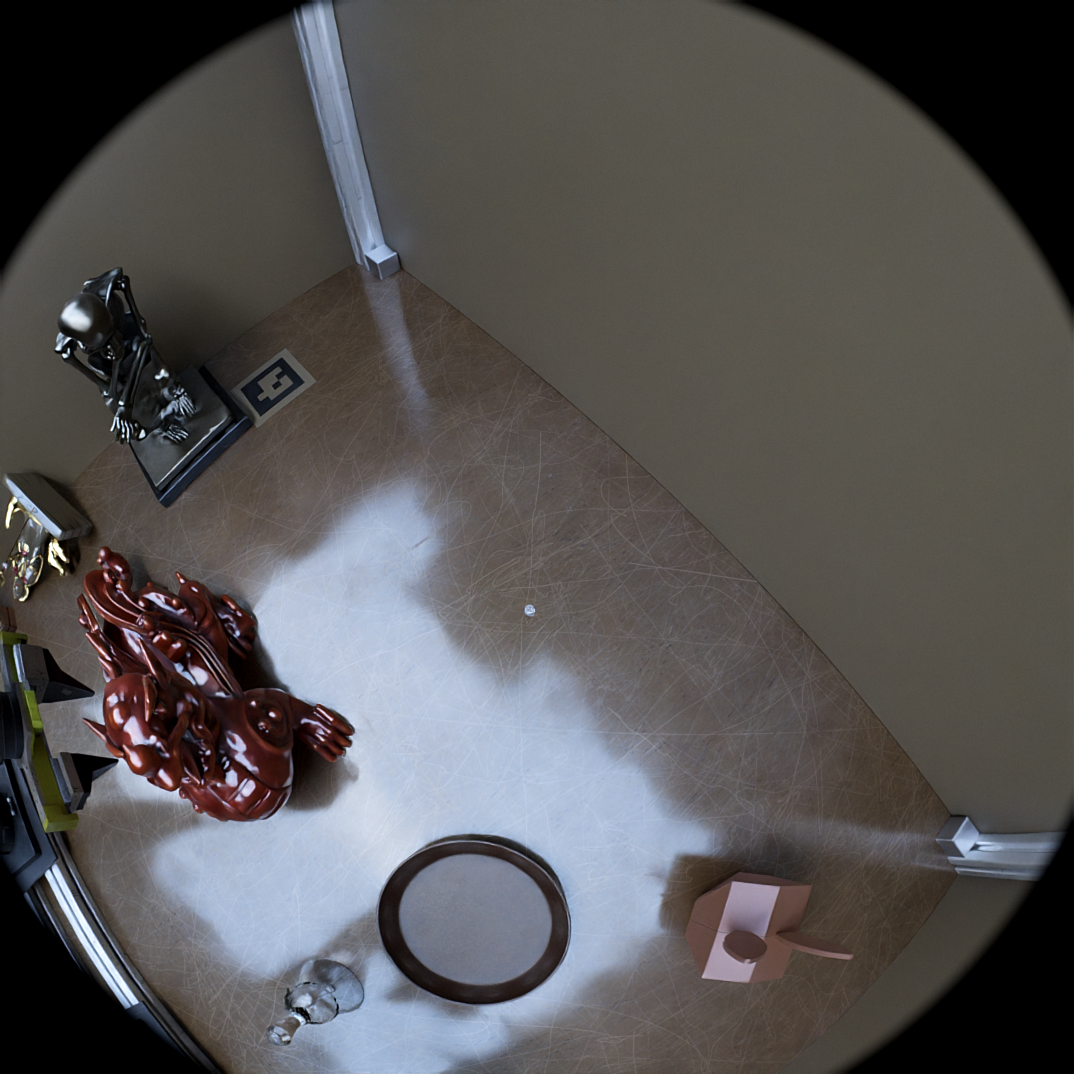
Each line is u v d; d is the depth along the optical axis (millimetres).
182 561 560
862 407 295
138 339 458
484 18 249
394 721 498
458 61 310
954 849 393
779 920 331
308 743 466
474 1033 376
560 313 510
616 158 303
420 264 672
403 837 457
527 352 622
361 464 600
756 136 211
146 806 454
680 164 269
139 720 290
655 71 216
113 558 505
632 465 593
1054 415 166
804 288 271
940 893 396
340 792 471
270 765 390
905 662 398
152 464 572
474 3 238
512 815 465
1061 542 197
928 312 206
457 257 583
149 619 397
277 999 379
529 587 544
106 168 326
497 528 568
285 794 401
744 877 377
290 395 642
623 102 255
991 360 187
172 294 546
